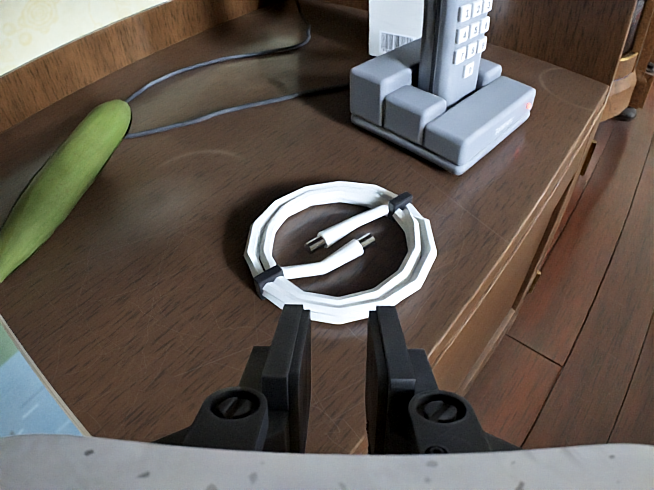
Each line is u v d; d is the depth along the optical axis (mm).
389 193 269
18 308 232
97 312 228
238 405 81
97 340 216
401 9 382
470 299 224
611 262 808
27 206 249
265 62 432
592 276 788
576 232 870
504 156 307
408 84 307
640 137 1115
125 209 286
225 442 69
